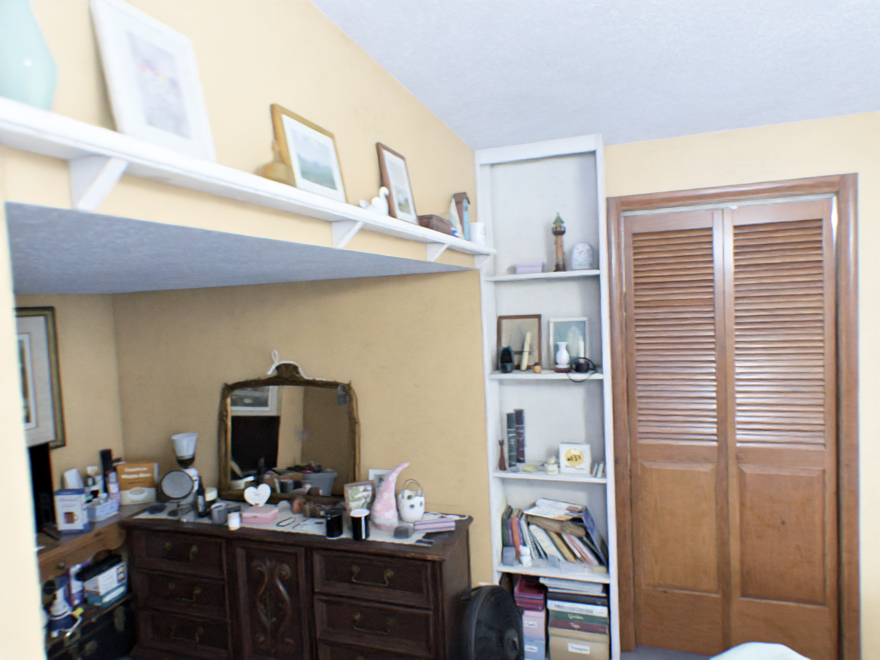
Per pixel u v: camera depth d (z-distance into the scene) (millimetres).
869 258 2482
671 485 2840
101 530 2948
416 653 2502
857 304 2493
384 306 2968
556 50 1675
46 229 896
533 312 2970
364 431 3057
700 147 2667
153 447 3550
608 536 2924
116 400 3590
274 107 1165
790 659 1817
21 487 675
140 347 3528
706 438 2774
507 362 2872
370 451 3054
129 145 714
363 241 1571
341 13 1402
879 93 2205
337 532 2660
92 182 726
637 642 2946
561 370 2735
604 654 2734
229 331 3300
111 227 905
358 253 1597
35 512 2797
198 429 3424
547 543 2896
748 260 2666
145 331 3506
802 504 2657
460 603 2708
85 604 2996
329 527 2656
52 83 638
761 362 2678
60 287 2630
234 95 1066
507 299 3011
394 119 1808
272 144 1090
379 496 2734
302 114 1290
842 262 2506
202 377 3387
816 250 2573
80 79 763
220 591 2888
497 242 3007
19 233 925
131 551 3048
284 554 2737
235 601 2850
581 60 1755
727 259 2686
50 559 2688
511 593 3024
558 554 2891
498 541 2899
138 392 3559
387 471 3011
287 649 2759
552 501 2876
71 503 2882
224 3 1046
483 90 1970
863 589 2576
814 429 2621
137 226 912
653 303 2814
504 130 2457
